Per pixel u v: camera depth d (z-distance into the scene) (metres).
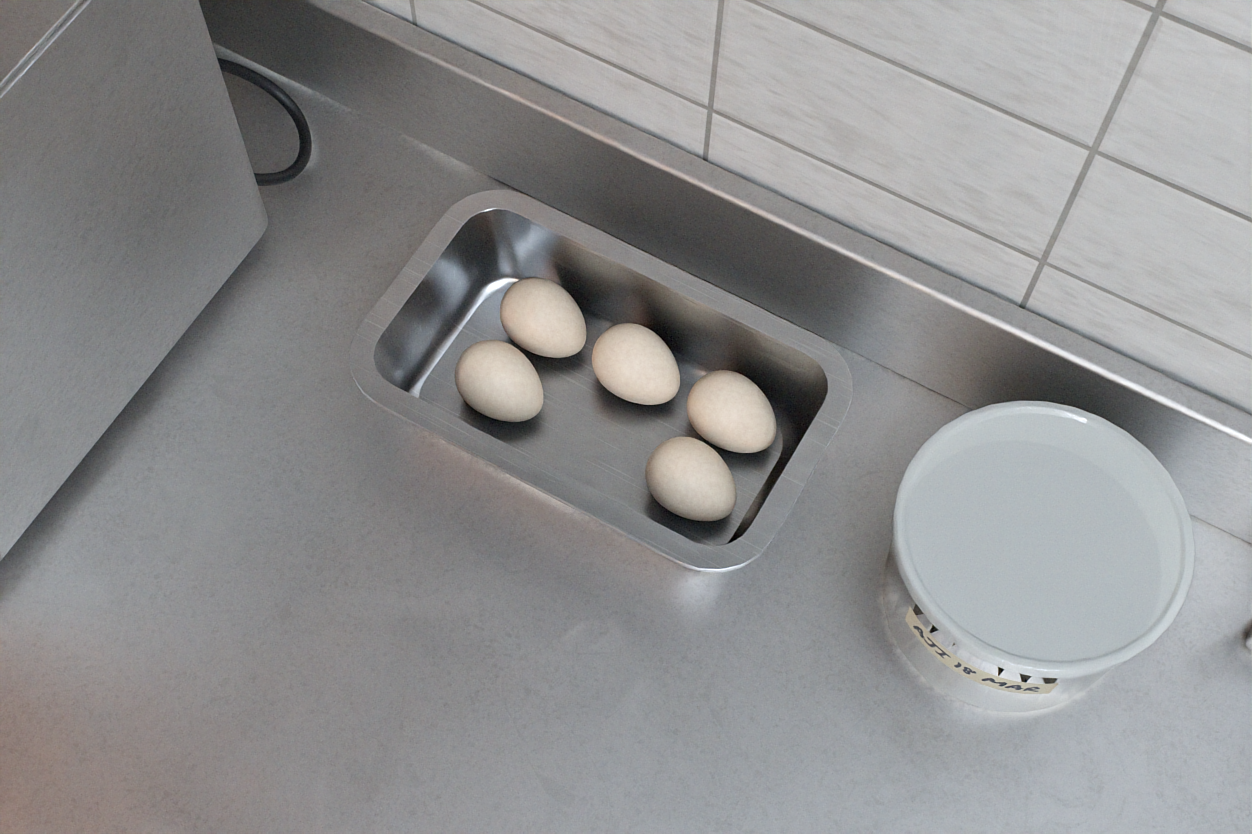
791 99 0.882
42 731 0.910
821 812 0.893
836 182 0.921
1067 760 0.907
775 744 0.910
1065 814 0.893
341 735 0.910
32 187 0.796
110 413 0.967
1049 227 0.858
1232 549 0.962
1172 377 0.908
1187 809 0.895
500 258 1.022
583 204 1.039
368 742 0.909
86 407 0.939
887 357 1.001
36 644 0.933
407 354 0.987
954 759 0.906
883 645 0.935
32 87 0.760
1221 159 0.755
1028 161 0.824
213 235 0.976
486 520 0.968
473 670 0.927
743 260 0.995
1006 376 0.950
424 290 0.973
